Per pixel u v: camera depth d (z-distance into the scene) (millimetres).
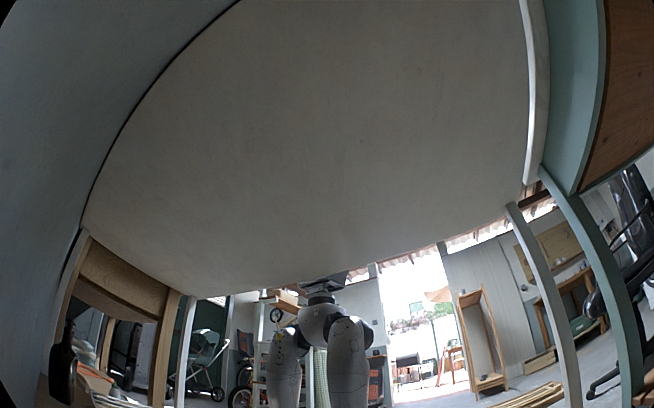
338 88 260
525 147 320
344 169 356
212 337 2721
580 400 118
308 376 1382
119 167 312
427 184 385
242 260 560
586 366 642
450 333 7729
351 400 394
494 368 1870
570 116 225
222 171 345
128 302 618
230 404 1407
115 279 597
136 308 660
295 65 235
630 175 379
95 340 1414
